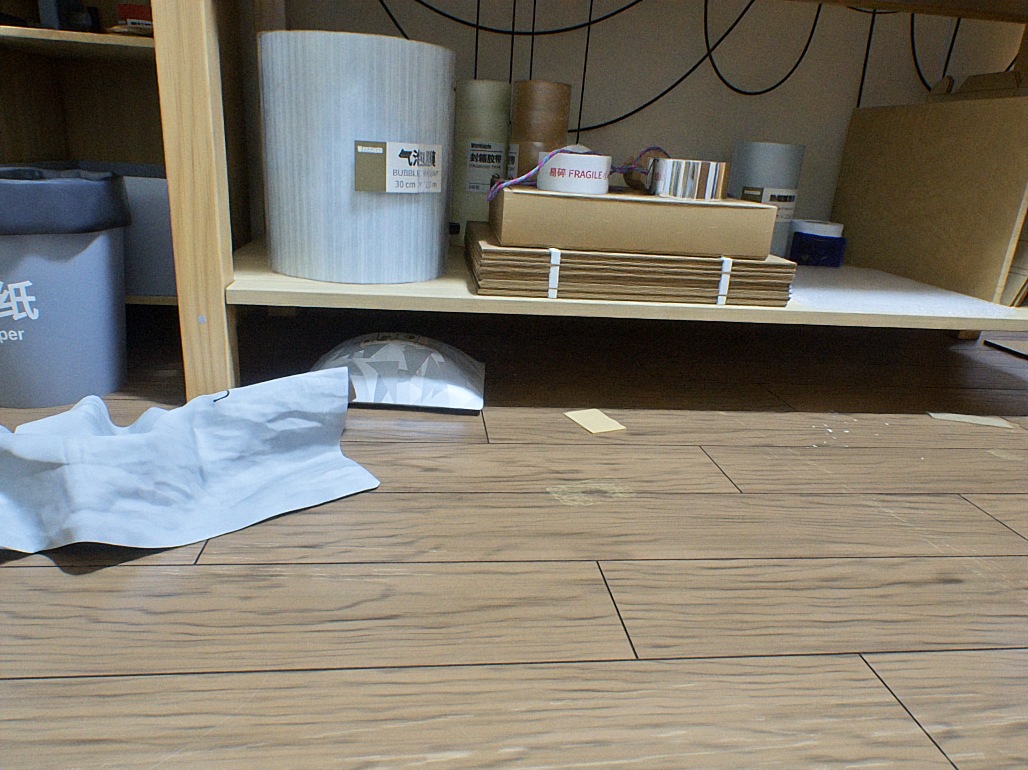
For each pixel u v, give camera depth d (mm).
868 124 1362
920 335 1578
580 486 765
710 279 934
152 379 996
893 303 1043
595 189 929
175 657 482
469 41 1347
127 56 1087
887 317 970
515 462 812
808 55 1428
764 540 681
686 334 1448
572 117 1415
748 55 1414
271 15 1203
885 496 789
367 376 939
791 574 627
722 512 729
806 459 874
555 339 1344
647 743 437
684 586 599
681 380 1149
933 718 473
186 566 581
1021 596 617
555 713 456
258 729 428
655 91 1416
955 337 1571
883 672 513
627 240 918
